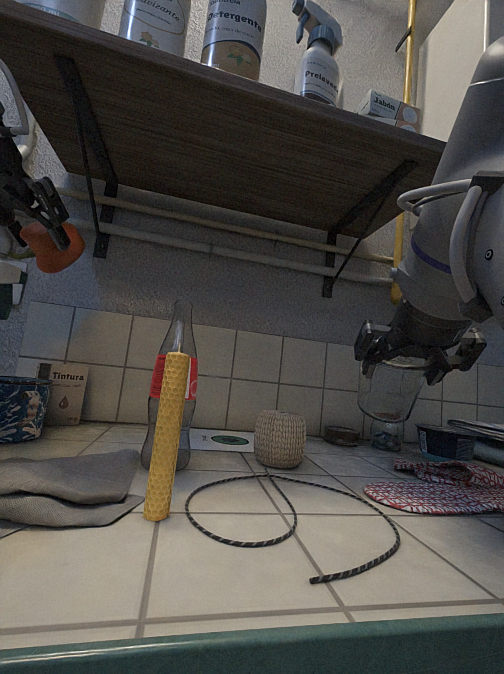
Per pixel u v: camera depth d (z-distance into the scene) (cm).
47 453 37.0
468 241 18.7
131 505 25.7
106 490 27.9
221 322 66.6
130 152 53.9
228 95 40.7
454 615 17.4
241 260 69.0
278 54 76.5
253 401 65.2
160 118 45.7
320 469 42.7
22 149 58.3
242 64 43.2
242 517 26.1
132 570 18.1
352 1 83.3
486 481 40.2
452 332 31.3
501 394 80.3
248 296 68.5
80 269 61.1
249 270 69.2
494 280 17.0
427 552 23.8
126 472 32.2
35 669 12.2
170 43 43.4
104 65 38.5
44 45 36.9
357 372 71.5
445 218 23.1
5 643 12.9
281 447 40.4
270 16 77.0
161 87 40.6
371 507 31.4
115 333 60.3
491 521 31.4
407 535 26.2
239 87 39.7
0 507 20.8
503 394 80.4
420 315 31.4
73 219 59.1
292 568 19.9
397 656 15.6
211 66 42.8
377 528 26.9
